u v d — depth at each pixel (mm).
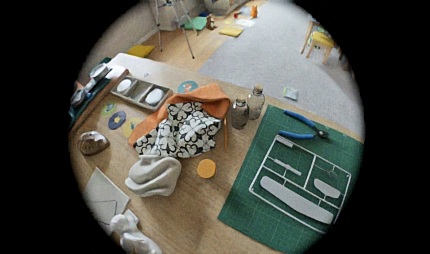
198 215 251
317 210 219
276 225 225
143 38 2106
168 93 383
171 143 281
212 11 2348
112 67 500
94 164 325
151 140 314
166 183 247
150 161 271
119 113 397
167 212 258
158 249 215
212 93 351
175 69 463
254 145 301
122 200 270
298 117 313
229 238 227
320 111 1141
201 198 265
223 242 224
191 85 414
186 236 235
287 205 238
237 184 267
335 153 269
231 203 252
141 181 251
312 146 284
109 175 307
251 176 271
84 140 329
